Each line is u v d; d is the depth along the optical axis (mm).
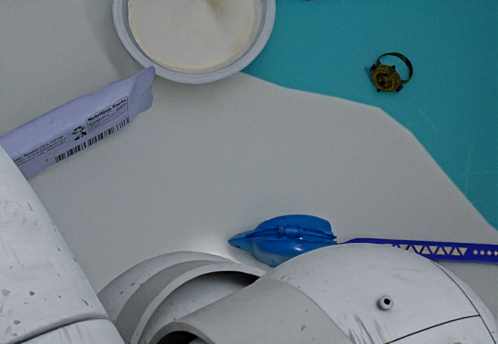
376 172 742
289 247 694
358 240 716
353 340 311
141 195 738
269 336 311
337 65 766
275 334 312
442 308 326
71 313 308
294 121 754
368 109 756
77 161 746
